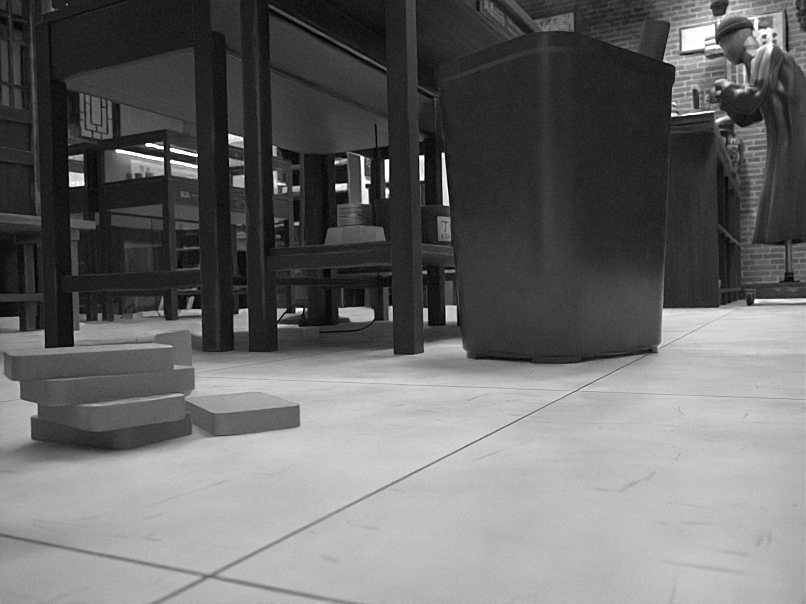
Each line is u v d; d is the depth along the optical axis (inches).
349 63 82.66
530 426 24.55
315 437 23.58
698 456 19.58
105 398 22.37
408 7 54.93
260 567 12.31
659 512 14.78
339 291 278.61
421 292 56.04
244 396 28.19
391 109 55.24
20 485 18.29
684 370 40.00
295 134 98.54
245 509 15.72
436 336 77.81
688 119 156.71
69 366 22.19
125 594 11.32
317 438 23.40
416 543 13.30
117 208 172.42
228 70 70.23
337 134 99.19
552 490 16.61
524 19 77.94
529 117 44.49
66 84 73.23
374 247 57.14
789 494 15.82
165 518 15.22
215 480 18.30
